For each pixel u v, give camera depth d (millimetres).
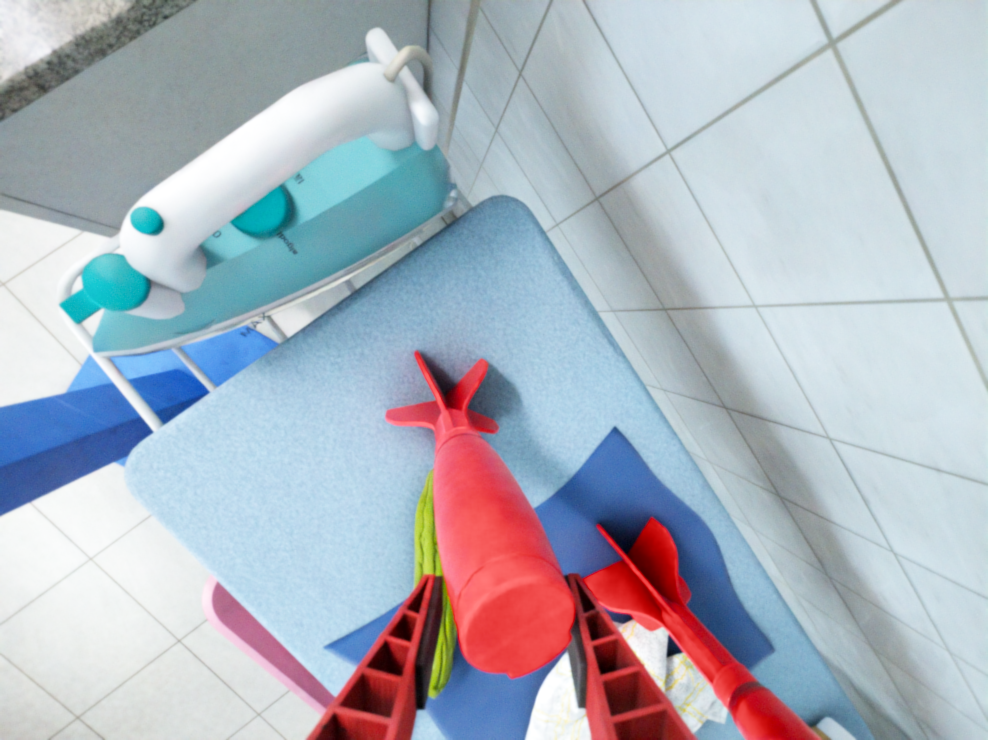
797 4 226
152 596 1177
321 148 234
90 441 707
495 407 389
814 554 635
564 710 415
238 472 355
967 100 195
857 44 216
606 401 408
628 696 97
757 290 386
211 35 394
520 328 385
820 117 252
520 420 394
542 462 403
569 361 397
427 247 364
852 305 314
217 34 397
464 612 97
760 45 254
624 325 690
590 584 411
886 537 458
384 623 391
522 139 581
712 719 463
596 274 656
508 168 683
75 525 1124
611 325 738
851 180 259
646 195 433
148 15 319
